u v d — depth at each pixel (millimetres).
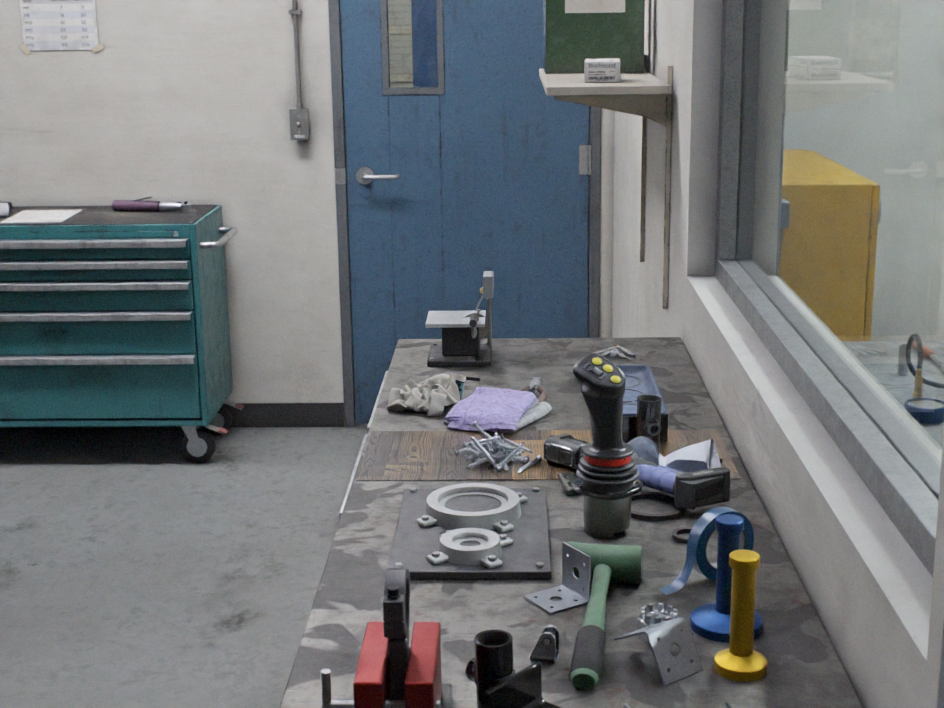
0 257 4813
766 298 2592
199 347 4879
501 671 1461
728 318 2632
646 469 2119
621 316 4850
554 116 5122
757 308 2512
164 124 5170
